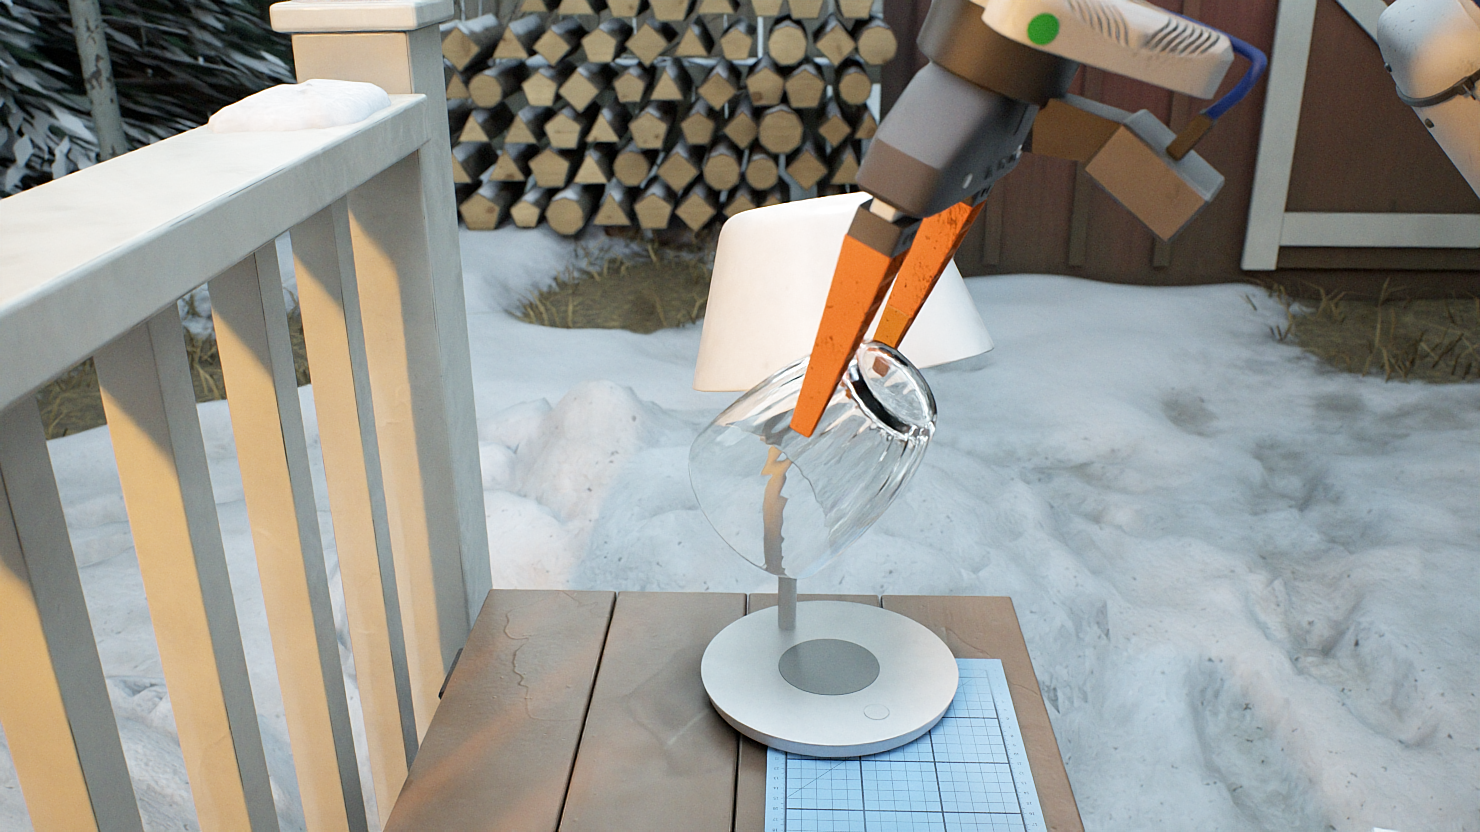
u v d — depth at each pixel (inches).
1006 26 14.85
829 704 33.54
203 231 21.38
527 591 40.82
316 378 33.39
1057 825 30.03
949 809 30.43
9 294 16.32
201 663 25.29
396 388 38.41
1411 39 21.99
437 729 33.87
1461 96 21.60
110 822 21.17
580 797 31.20
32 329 16.45
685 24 202.96
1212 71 15.75
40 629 19.24
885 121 17.05
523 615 39.41
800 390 19.62
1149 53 15.31
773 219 28.91
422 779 31.88
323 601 31.21
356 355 33.52
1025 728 33.66
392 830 30.08
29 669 19.55
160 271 19.90
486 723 34.11
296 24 33.87
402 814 30.62
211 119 29.31
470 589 41.68
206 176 23.80
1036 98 17.36
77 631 20.18
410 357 37.98
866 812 30.37
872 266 17.66
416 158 35.58
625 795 31.26
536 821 30.37
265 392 28.24
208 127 29.36
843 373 19.39
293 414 29.22
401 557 40.75
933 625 38.63
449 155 38.60
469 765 32.41
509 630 38.59
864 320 18.90
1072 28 14.83
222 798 26.66
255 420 28.52
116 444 23.42
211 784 26.52
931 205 16.94
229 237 22.40
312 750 32.16
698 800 31.06
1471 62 21.31
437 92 37.18
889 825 29.92
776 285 28.57
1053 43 14.90
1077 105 17.51
